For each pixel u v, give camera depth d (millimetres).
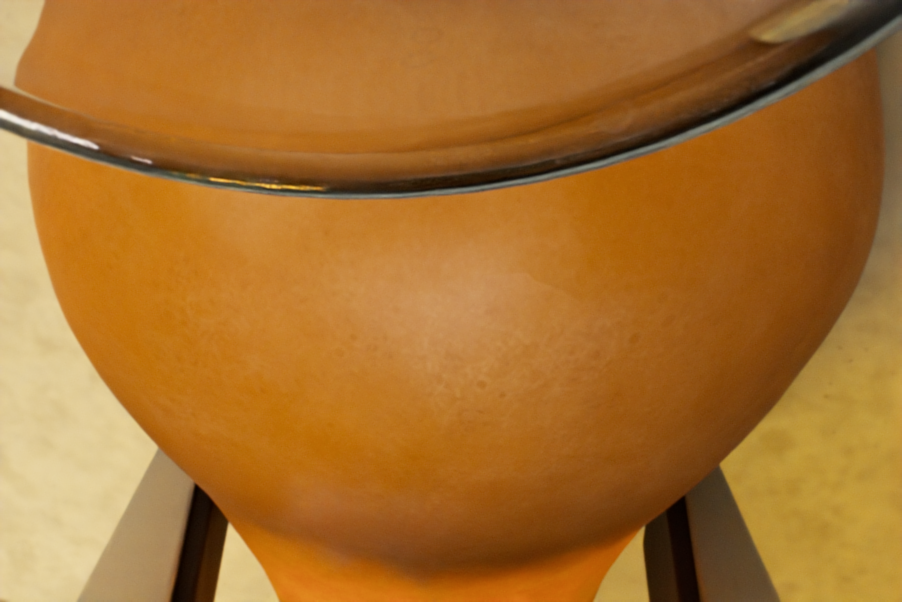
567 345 125
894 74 180
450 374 125
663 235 125
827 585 218
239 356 130
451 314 124
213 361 131
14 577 243
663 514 187
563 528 142
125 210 130
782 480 211
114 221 131
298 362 128
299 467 135
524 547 144
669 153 125
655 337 127
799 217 131
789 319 135
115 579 168
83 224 134
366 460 132
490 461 130
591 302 124
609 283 124
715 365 131
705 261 127
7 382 224
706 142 126
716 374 132
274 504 143
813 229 133
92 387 222
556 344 124
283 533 152
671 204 125
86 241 134
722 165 127
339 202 124
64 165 135
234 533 231
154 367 136
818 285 136
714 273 128
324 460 133
